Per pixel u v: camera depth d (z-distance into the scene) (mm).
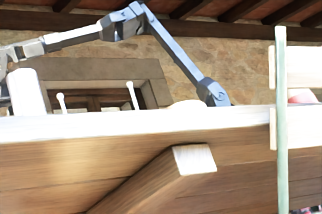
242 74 5440
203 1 4932
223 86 5240
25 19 4406
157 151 1035
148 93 4861
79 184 1086
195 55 5253
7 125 819
